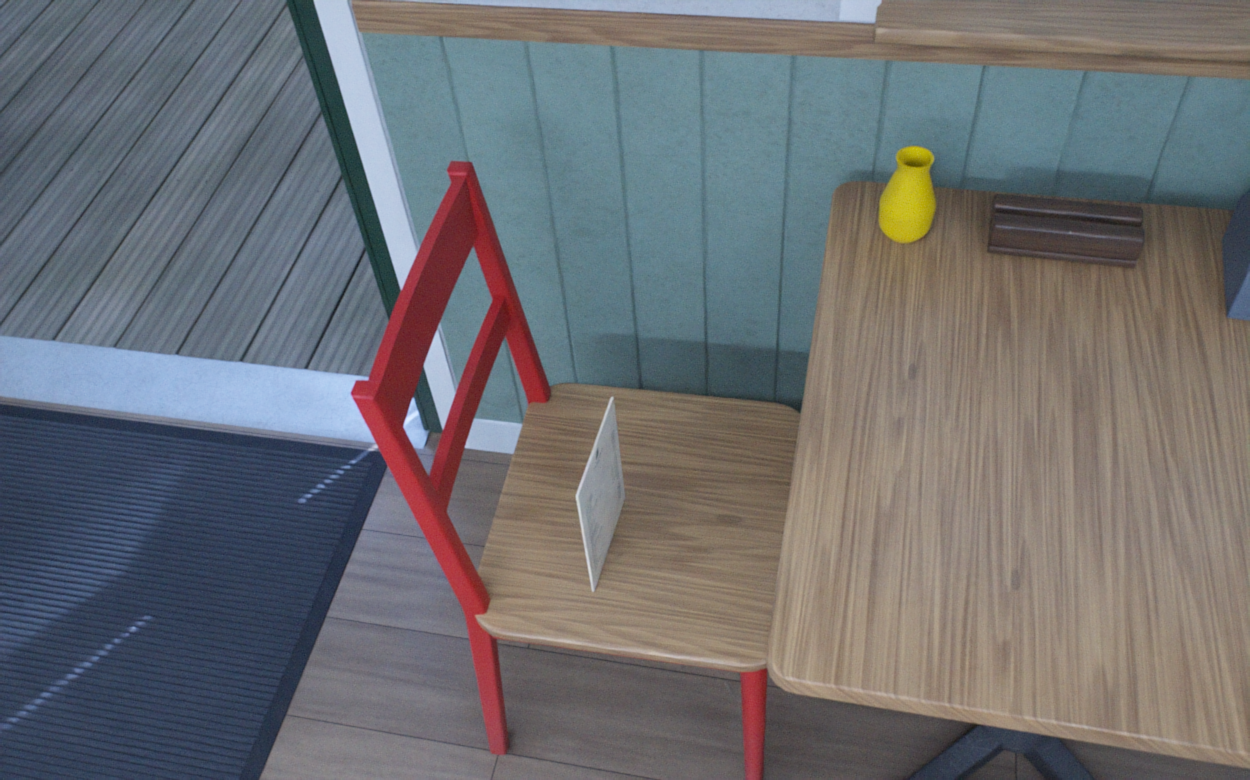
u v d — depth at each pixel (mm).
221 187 2757
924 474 1164
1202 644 1024
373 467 2169
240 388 2323
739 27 1381
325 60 1581
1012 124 1408
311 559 2043
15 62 3186
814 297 1700
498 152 1612
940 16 1296
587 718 1816
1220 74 1301
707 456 1566
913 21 1293
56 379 2378
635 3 1393
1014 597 1068
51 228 2706
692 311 1776
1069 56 1322
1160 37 1239
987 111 1401
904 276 1348
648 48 1432
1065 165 1437
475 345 1438
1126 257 1317
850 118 1450
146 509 2142
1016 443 1181
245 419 2270
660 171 1578
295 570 2032
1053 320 1286
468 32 1466
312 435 2235
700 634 1393
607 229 1681
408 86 1555
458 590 1397
